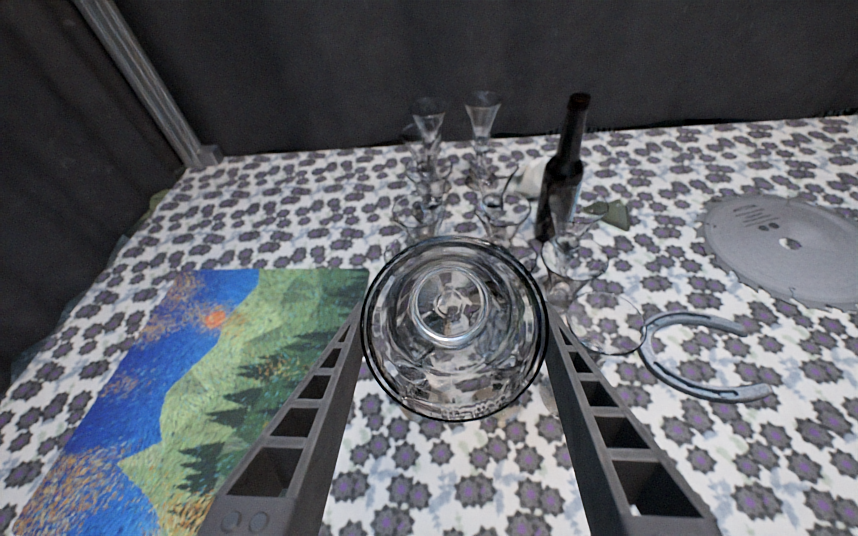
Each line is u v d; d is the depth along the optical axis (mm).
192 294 599
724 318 469
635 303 505
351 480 398
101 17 634
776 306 481
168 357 524
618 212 621
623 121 784
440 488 384
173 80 759
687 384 424
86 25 660
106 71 702
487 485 382
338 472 404
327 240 653
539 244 595
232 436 440
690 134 751
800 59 671
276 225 695
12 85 547
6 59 538
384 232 652
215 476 413
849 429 382
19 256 549
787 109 738
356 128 818
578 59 712
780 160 670
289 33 678
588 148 755
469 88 737
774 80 704
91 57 675
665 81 726
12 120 551
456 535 357
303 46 694
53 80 610
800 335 452
